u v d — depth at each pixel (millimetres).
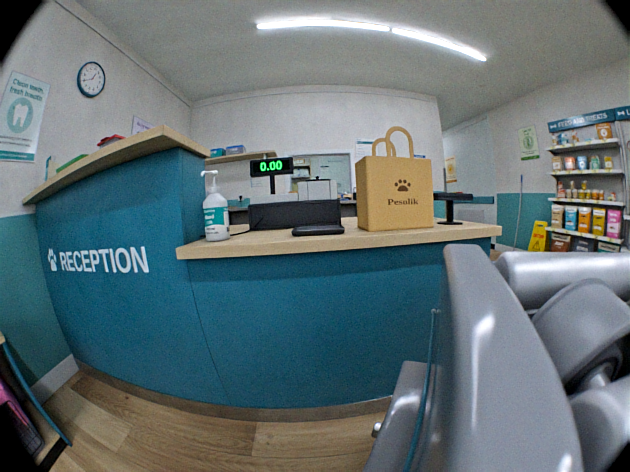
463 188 3786
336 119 2528
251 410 632
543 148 1740
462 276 125
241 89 2302
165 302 552
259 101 2405
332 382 640
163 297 549
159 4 599
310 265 572
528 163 2081
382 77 2224
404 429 151
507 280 125
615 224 689
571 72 791
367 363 638
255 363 605
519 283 114
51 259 464
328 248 519
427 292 618
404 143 2643
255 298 573
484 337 66
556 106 1292
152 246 524
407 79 2209
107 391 532
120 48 751
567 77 912
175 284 547
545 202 1881
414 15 1073
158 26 816
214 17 978
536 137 1808
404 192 585
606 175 814
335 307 596
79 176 416
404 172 577
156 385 596
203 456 422
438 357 122
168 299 551
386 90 2511
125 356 566
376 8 1062
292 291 579
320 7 1076
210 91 2167
